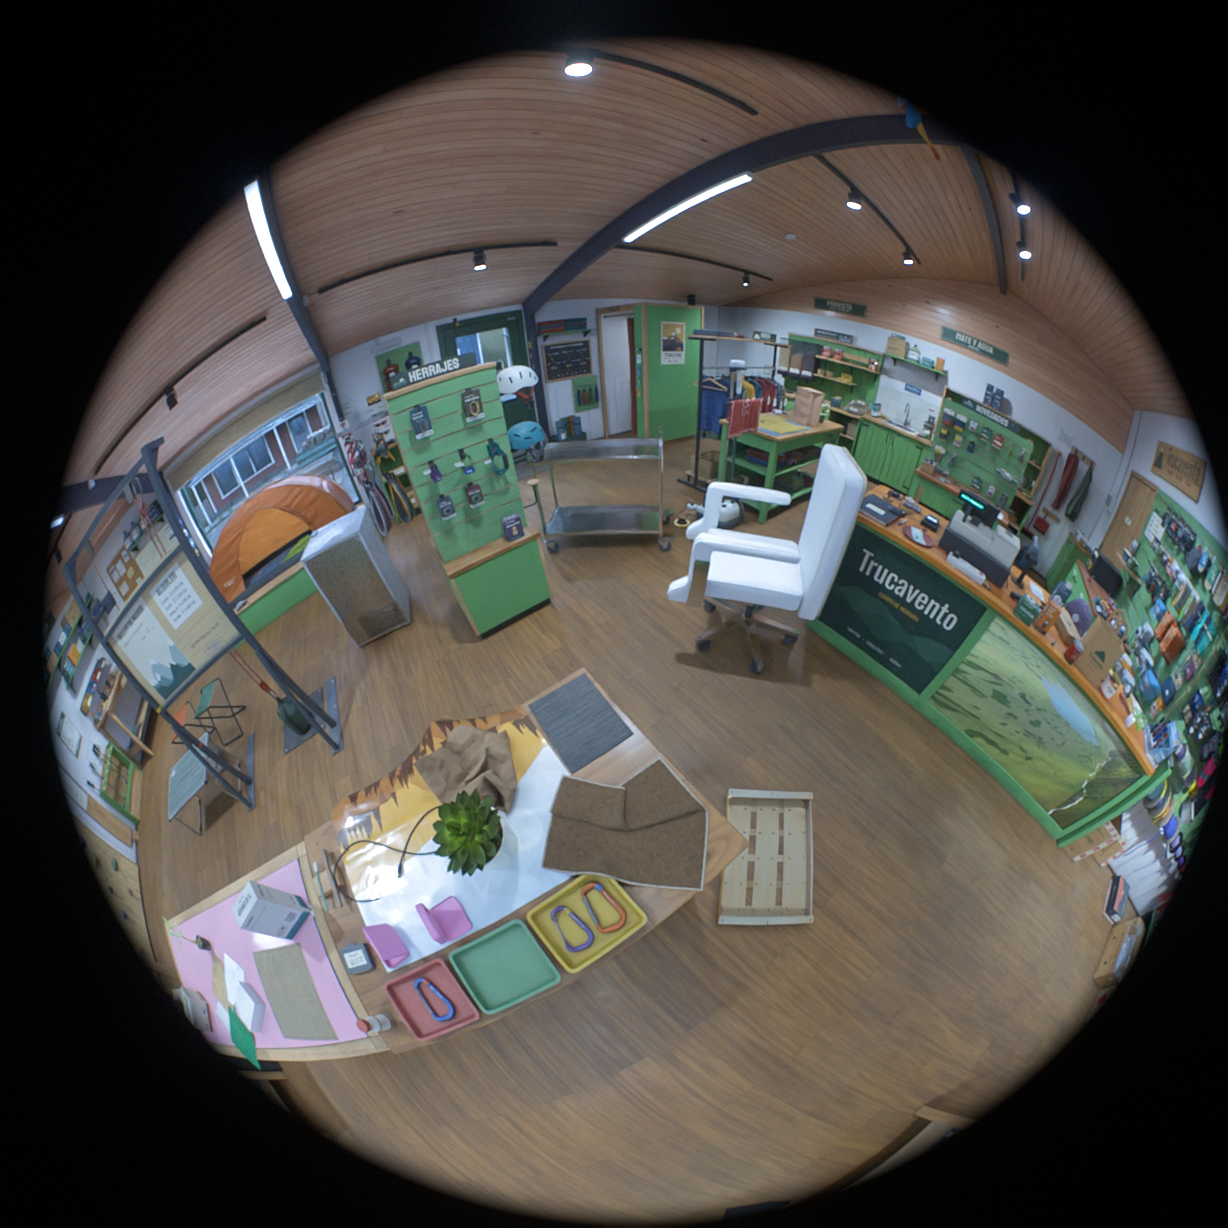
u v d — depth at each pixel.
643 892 0.550
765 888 1.209
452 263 1.591
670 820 0.644
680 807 0.655
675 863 0.584
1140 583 0.734
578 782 0.704
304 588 2.652
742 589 1.659
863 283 2.635
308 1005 0.230
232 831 1.076
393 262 1.196
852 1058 0.538
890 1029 0.591
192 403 0.833
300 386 2.017
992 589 1.146
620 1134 0.378
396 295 1.687
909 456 3.362
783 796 1.424
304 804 1.361
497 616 2.191
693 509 3.313
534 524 3.243
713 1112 0.461
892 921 0.989
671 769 0.721
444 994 0.370
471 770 0.714
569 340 3.738
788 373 4.288
